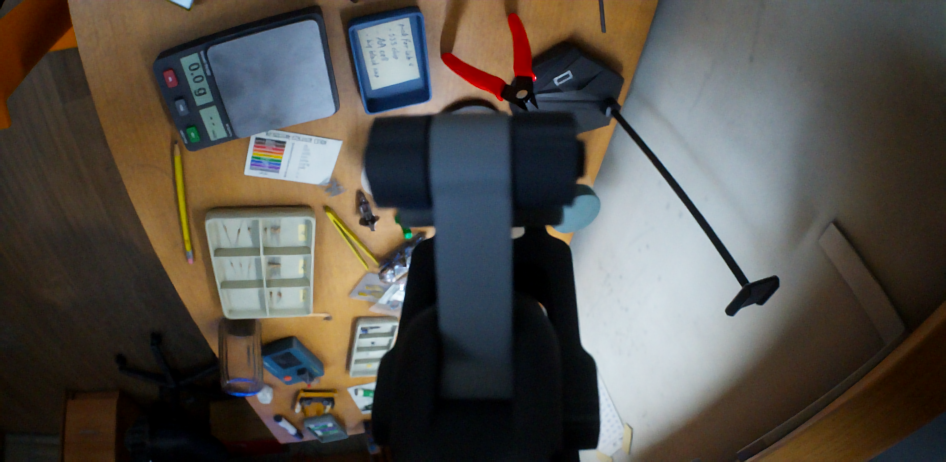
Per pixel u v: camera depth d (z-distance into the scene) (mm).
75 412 1687
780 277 342
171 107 321
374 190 54
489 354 59
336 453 2646
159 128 348
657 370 532
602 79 435
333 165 450
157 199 402
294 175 443
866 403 82
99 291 1382
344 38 355
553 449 50
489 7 371
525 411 52
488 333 58
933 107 178
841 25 235
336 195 482
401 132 53
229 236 468
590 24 410
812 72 275
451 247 56
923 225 201
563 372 79
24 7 386
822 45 258
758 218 361
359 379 811
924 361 66
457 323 58
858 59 230
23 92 753
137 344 1682
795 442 105
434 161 52
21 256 1102
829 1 238
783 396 340
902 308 222
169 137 359
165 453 1547
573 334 84
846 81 246
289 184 451
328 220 505
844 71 245
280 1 310
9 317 1257
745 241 380
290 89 348
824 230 292
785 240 333
